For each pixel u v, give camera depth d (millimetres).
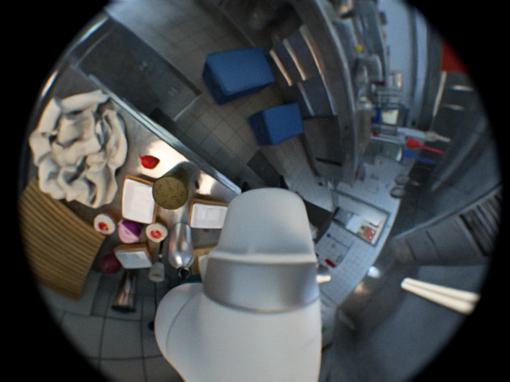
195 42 409
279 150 1533
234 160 1228
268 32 512
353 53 373
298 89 864
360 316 749
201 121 861
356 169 1326
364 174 2820
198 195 313
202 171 294
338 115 837
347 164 1321
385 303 536
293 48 467
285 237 57
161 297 284
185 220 315
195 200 280
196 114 805
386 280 834
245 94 939
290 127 1095
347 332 562
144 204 207
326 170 1849
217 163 1131
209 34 407
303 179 2165
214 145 1034
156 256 282
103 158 104
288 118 1032
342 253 2285
